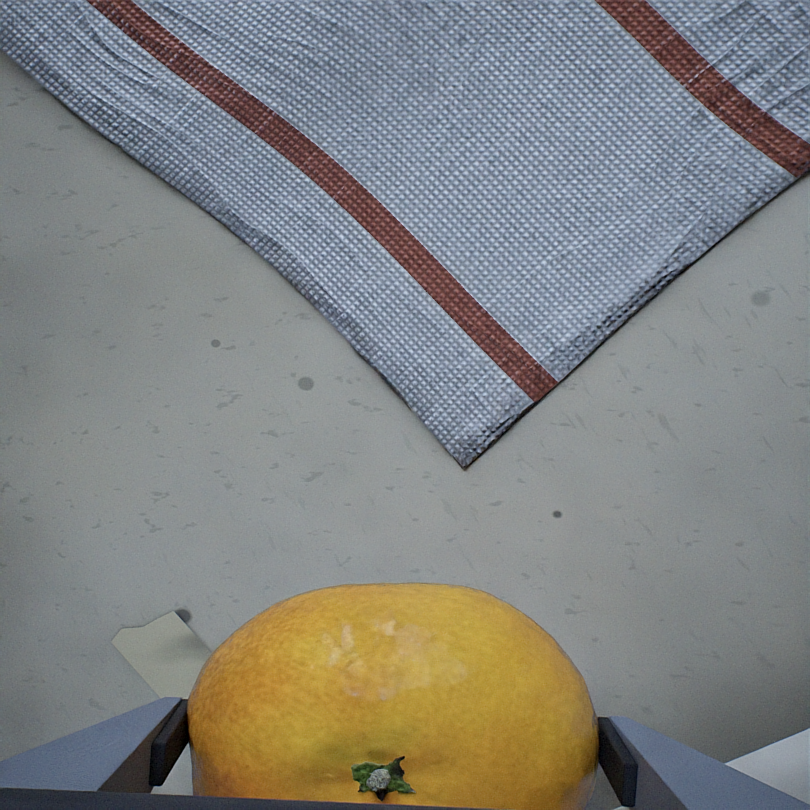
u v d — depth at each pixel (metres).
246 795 0.229
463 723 0.225
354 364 0.307
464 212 0.294
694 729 0.298
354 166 0.299
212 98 0.304
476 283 0.295
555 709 0.231
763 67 0.274
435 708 0.225
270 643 0.236
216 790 0.233
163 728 0.233
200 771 0.238
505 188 0.291
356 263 0.302
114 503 0.328
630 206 0.285
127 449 0.325
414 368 0.302
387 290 0.301
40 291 0.325
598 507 0.297
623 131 0.283
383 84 0.293
